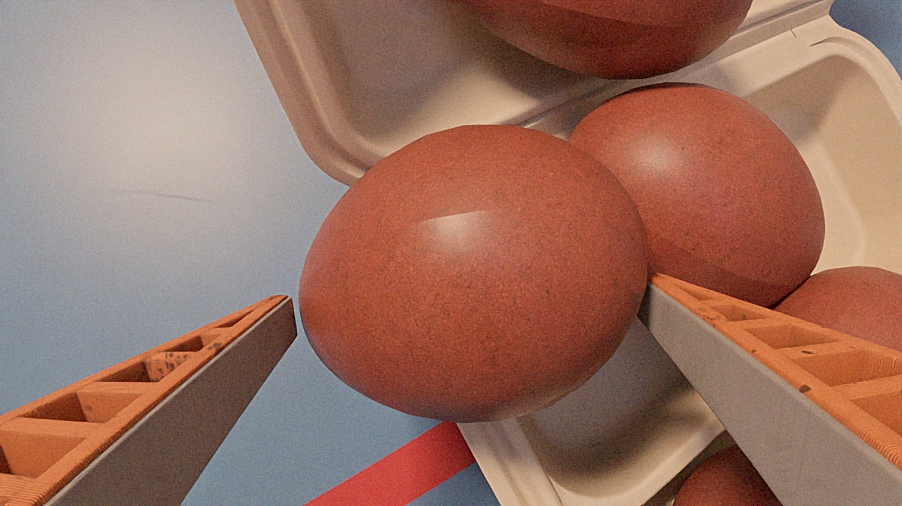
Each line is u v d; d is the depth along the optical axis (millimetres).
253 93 190
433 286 84
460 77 157
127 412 57
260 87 190
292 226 184
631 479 152
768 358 61
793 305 121
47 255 174
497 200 85
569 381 94
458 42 157
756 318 80
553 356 87
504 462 143
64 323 172
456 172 88
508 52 160
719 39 113
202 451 69
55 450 52
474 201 85
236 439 173
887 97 172
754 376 62
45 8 187
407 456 177
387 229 89
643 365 187
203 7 193
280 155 187
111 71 186
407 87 157
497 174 87
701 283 115
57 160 179
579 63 121
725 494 130
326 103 120
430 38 153
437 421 180
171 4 192
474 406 94
